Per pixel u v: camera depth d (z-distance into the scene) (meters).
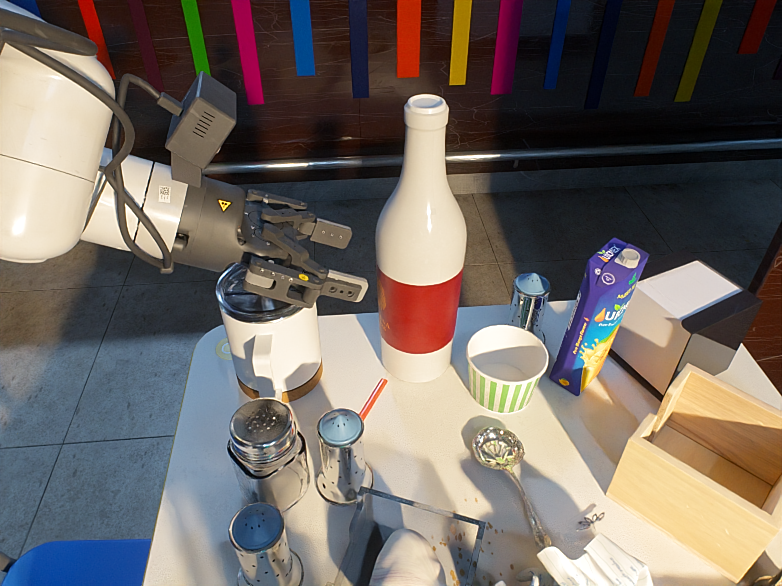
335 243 0.596
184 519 0.506
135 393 1.575
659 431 0.554
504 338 0.615
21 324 1.776
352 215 2.214
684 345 0.558
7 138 0.357
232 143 2.100
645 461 0.469
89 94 0.377
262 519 0.412
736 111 2.195
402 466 0.545
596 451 0.556
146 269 1.973
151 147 2.083
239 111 2.029
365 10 1.854
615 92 2.106
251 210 0.540
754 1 1.948
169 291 1.888
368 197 2.298
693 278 0.601
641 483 0.484
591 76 2.056
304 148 2.136
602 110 2.145
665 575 0.470
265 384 0.534
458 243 0.517
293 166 2.077
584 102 2.119
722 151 2.298
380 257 0.534
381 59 1.960
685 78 2.089
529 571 0.445
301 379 0.590
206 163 0.447
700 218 2.193
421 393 0.609
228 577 0.469
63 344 1.712
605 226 2.156
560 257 2.017
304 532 0.497
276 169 2.079
